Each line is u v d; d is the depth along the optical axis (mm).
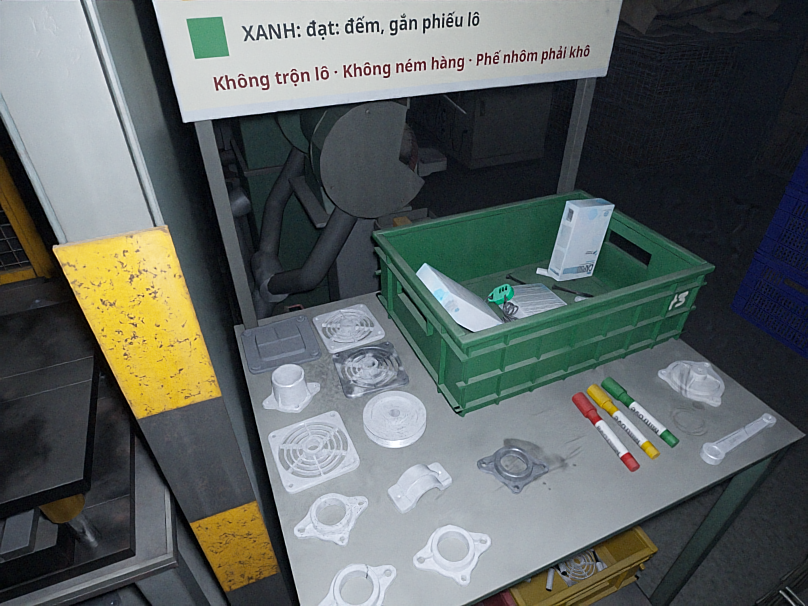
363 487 629
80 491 422
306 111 1158
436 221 874
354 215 1037
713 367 803
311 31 645
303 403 733
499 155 3506
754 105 4926
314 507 590
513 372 709
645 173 3252
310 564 551
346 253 1308
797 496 1486
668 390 763
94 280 303
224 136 2348
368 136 952
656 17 2674
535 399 749
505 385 719
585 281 980
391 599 521
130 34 402
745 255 2642
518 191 3309
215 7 589
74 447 441
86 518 470
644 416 703
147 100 415
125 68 302
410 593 526
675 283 744
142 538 513
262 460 1074
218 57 620
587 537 575
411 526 587
